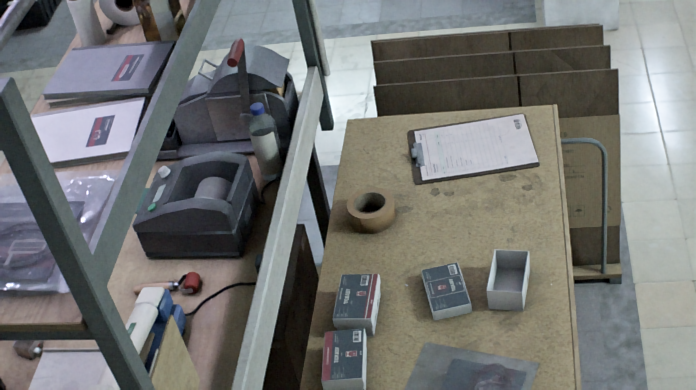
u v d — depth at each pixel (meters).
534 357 1.993
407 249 2.302
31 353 2.111
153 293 2.031
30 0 1.281
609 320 3.055
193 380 1.651
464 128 2.609
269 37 4.750
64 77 1.696
